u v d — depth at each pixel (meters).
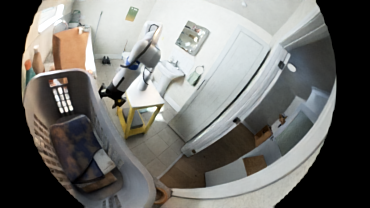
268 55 0.795
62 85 0.214
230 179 0.668
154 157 1.075
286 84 2.080
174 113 2.081
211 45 1.610
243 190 0.081
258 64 0.849
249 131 2.932
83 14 1.051
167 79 1.938
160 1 2.135
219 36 1.505
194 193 0.182
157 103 0.953
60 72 0.192
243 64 0.960
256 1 0.612
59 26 0.429
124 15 1.908
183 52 1.937
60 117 0.212
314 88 0.511
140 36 2.684
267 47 0.753
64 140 0.131
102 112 0.236
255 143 2.354
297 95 1.656
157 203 0.158
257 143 2.204
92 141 0.246
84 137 0.229
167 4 2.019
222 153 1.610
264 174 0.079
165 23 2.112
